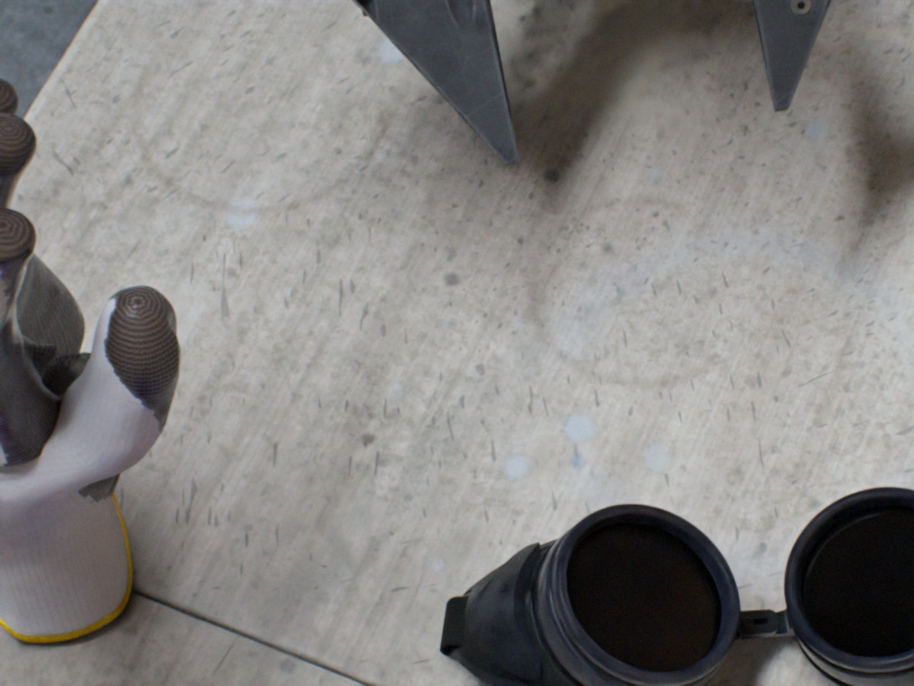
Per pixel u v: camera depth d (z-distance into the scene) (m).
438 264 0.860
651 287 0.857
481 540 0.812
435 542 0.812
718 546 0.813
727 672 0.793
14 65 1.994
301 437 0.828
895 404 0.838
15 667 0.789
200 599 0.801
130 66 0.895
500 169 0.878
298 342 0.845
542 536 0.813
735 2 0.913
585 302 0.854
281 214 0.868
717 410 0.836
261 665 0.791
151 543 0.809
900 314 0.854
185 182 0.873
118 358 0.635
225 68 0.895
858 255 0.865
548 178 0.877
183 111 0.886
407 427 0.831
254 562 0.807
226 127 0.884
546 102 0.891
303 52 0.899
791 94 0.785
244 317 0.848
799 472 0.826
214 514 0.815
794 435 0.832
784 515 0.819
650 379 0.841
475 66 0.781
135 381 0.638
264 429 0.829
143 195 0.870
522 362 0.843
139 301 0.634
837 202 0.875
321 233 0.864
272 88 0.892
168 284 0.854
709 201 0.874
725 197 0.875
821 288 0.858
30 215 0.865
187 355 0.841
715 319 0.852
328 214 0.868
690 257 0.863
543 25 0.906
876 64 0.902
